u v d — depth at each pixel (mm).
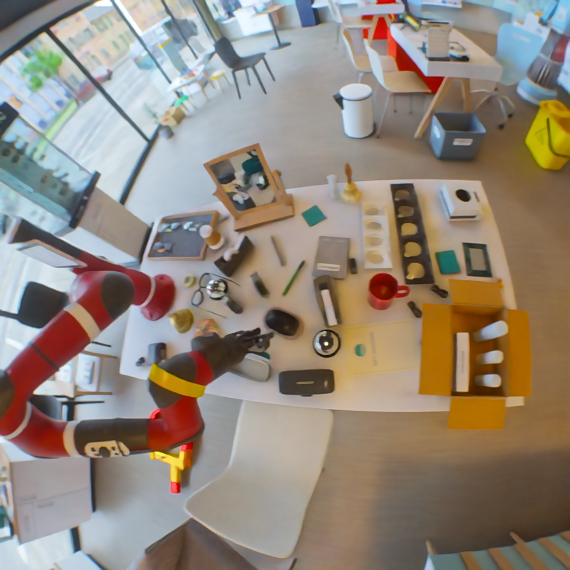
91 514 1416
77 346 422
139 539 1333
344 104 1560
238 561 861
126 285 559
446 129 1470
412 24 1109
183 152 2563
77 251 554
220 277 862
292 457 886
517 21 1269
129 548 1323
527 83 1271
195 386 435
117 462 1601
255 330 666
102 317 484
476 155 1473
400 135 1728
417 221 691
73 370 1478
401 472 1089
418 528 944
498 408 433
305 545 1079
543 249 1141
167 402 394
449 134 1301
